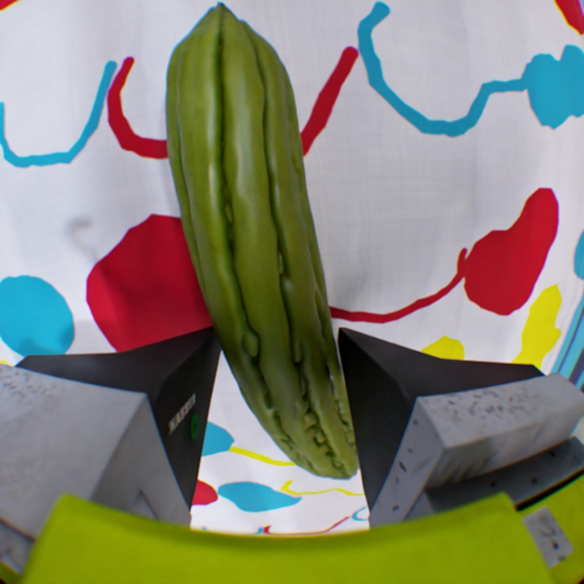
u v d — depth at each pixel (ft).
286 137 0.193
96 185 0.265
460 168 0.301
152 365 0.172
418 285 0.364
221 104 0.169
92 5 0.164
